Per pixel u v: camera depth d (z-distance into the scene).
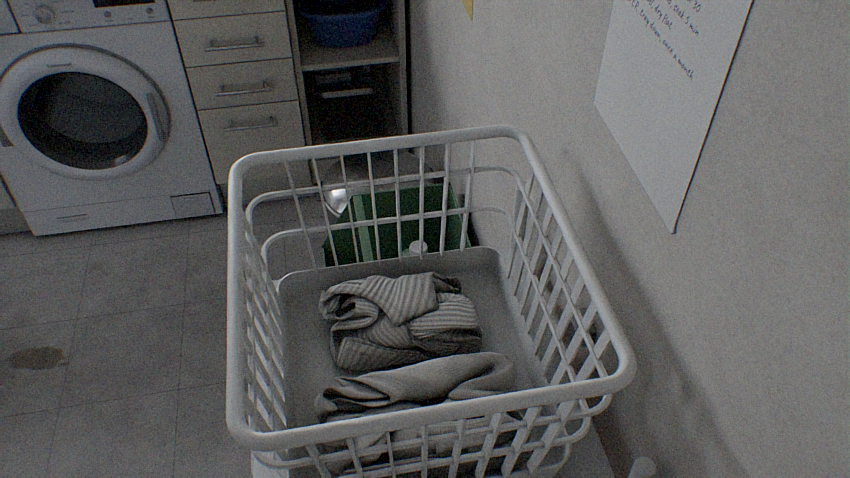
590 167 0.858
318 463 0.657
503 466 0.790
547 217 0.858
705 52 0.577
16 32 1.892
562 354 0.824
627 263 0.788
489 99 1.302
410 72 2.261
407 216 0.985
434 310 0.950
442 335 0.926
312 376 0.938
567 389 0.649
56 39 1.927
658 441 0.769
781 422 0.544
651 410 0.776
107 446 1.851
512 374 0.870
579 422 0.895
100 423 1.897
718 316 0.613
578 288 0.781
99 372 2.010
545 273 0.869
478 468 0.773
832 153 0.452
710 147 0.591
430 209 1.705
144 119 2.105
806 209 0.483
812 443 0.510
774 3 0.488
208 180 2.335
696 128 0.606
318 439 0.619
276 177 2.450
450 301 0.959
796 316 0.509
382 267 1.031
